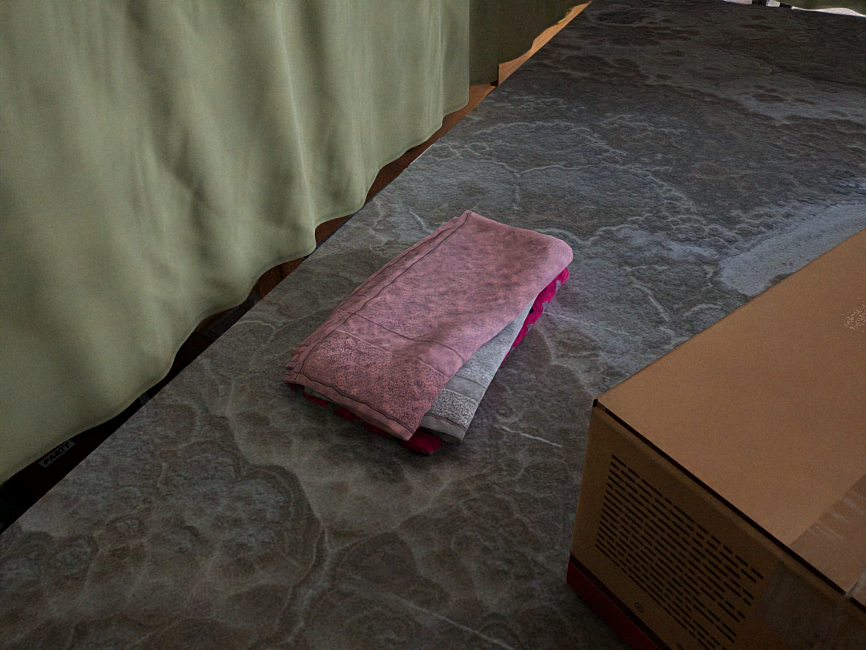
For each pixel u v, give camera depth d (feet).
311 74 2.595
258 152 2.461
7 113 1.637
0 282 1.779
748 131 3.454
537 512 1.876
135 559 1.809
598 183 3.130
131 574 1.777
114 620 1.689
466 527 1.849
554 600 1.692
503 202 3.036
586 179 3.159
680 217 2.907
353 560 1.788
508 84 3.962
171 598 1.726
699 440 1.256
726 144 3.362
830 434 1.262
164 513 1.910
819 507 1.147
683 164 3.232
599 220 2.909
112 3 1.850
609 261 2.697
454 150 3.400
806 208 2.929
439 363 2.055
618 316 2.457
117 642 1.648
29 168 1.719
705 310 2.467
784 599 1.132
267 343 2.408
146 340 2.189
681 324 2.416
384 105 3.147
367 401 2.020
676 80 3.933
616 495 1.390
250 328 2.469
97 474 2.015
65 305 1.915
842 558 1.077
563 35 4.508
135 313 2.122
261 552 1.813
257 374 2.298
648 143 3.393
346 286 2.631
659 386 1.355
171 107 2.079
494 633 1.637
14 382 1.915
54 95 1.717
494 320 2.204
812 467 1.208
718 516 1.177
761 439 1.256
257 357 2.358
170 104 2.073
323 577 1.755
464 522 1.860
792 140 3.371
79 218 1.876
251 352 2.377
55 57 1.698
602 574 1.555
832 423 1.281
